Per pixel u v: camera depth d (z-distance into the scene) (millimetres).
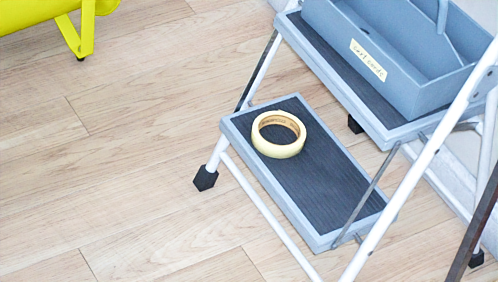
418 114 1734
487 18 1981
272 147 1933
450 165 2195
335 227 1854
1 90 2314
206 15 2569
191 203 2162
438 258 2143
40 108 2292
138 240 2082
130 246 2070
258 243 2113
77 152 2219
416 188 2266
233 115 2014
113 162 2212
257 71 1979
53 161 2194
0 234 2052
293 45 1863
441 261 2138
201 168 2173
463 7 2030
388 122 1726
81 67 2393
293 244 1996
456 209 2219
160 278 2027
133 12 2543
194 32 2521
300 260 1976
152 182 2188
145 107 2332
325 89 2441
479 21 2003
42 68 2376
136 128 2286
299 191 1901
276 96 2406
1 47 2406
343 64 1808
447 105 1769
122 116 2305
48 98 2315
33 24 2261
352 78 1786
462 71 1718
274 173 1923
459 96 1662
